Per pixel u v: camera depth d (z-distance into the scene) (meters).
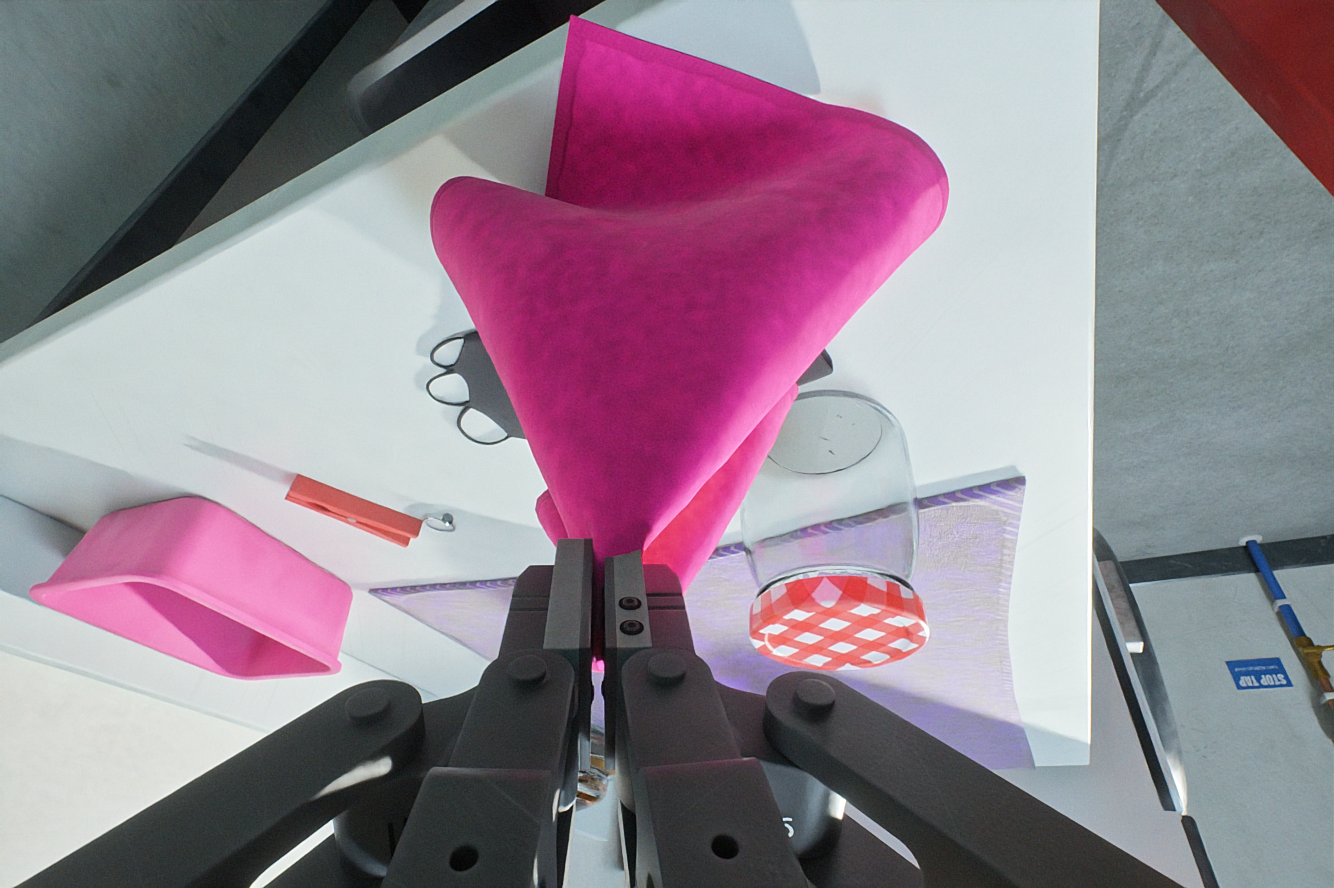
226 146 0.578
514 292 0.160
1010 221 0.220
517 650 0.091
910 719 0.636
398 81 0.682
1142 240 1.218
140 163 0.564
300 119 0.730
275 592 0.428
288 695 0.560
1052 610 0.440
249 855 0.063
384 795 0.076
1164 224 1.190
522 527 0.406
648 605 0.112
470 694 0.090
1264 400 1.513
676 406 0.133
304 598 0.448
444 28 0.558
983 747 0.693
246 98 0.608
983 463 0.322
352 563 0.465
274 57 0.716
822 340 0.157
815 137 0.193
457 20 0.553
